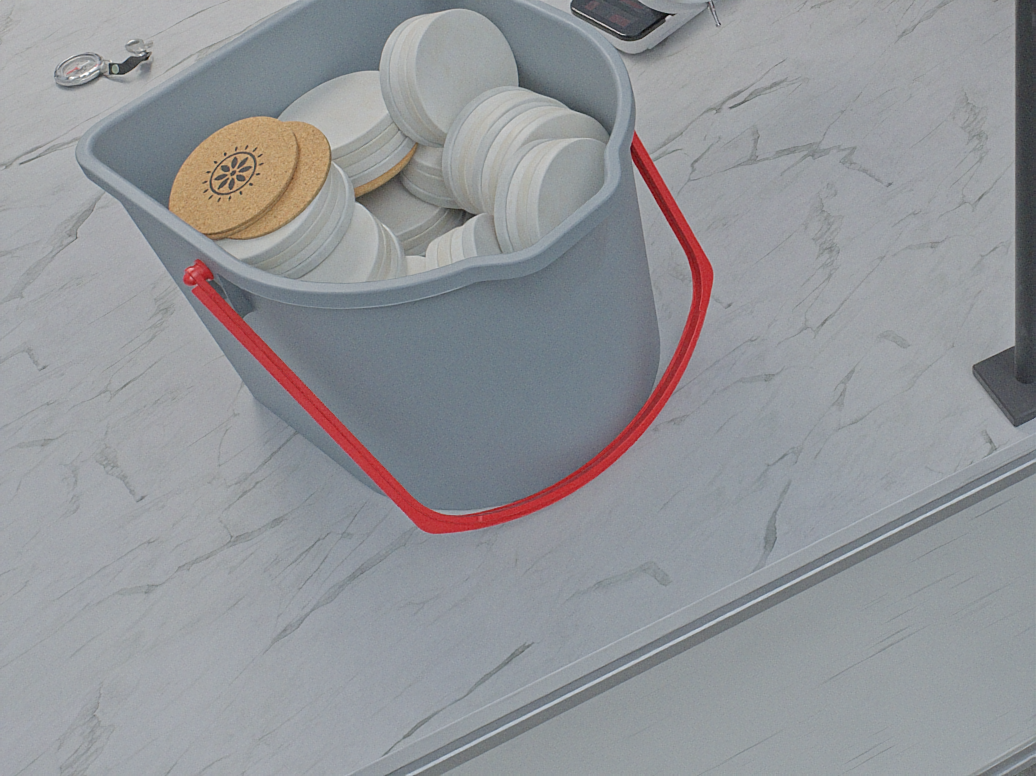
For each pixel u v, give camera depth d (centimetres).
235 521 104.5
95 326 120.7
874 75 137.5
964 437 104.8
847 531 100.4
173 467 108.7
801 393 109.1
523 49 109.6
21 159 138.5
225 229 94.5
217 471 108.1
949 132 130.4
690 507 102.2
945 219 122.0
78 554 103.4
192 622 98.4
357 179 104.7
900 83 136.2
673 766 139.5
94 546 103.8
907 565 154.1
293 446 109.3
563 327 95.1
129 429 111.9
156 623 98.6
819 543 99.5
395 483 94.8
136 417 112.7
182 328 119.7
